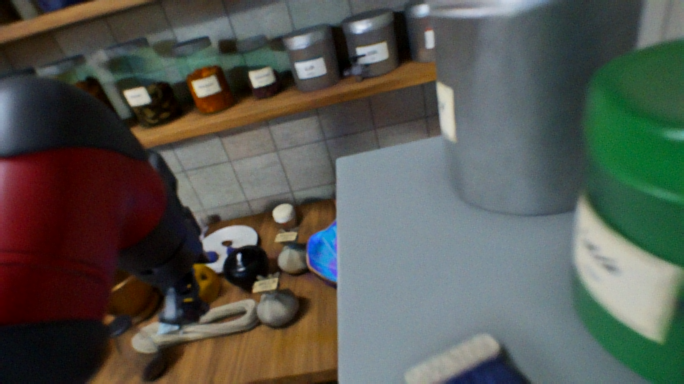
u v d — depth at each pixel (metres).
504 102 0.219
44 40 0.983
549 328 0.186
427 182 0.314
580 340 0.177
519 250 0.231
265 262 0.935
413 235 0.265
